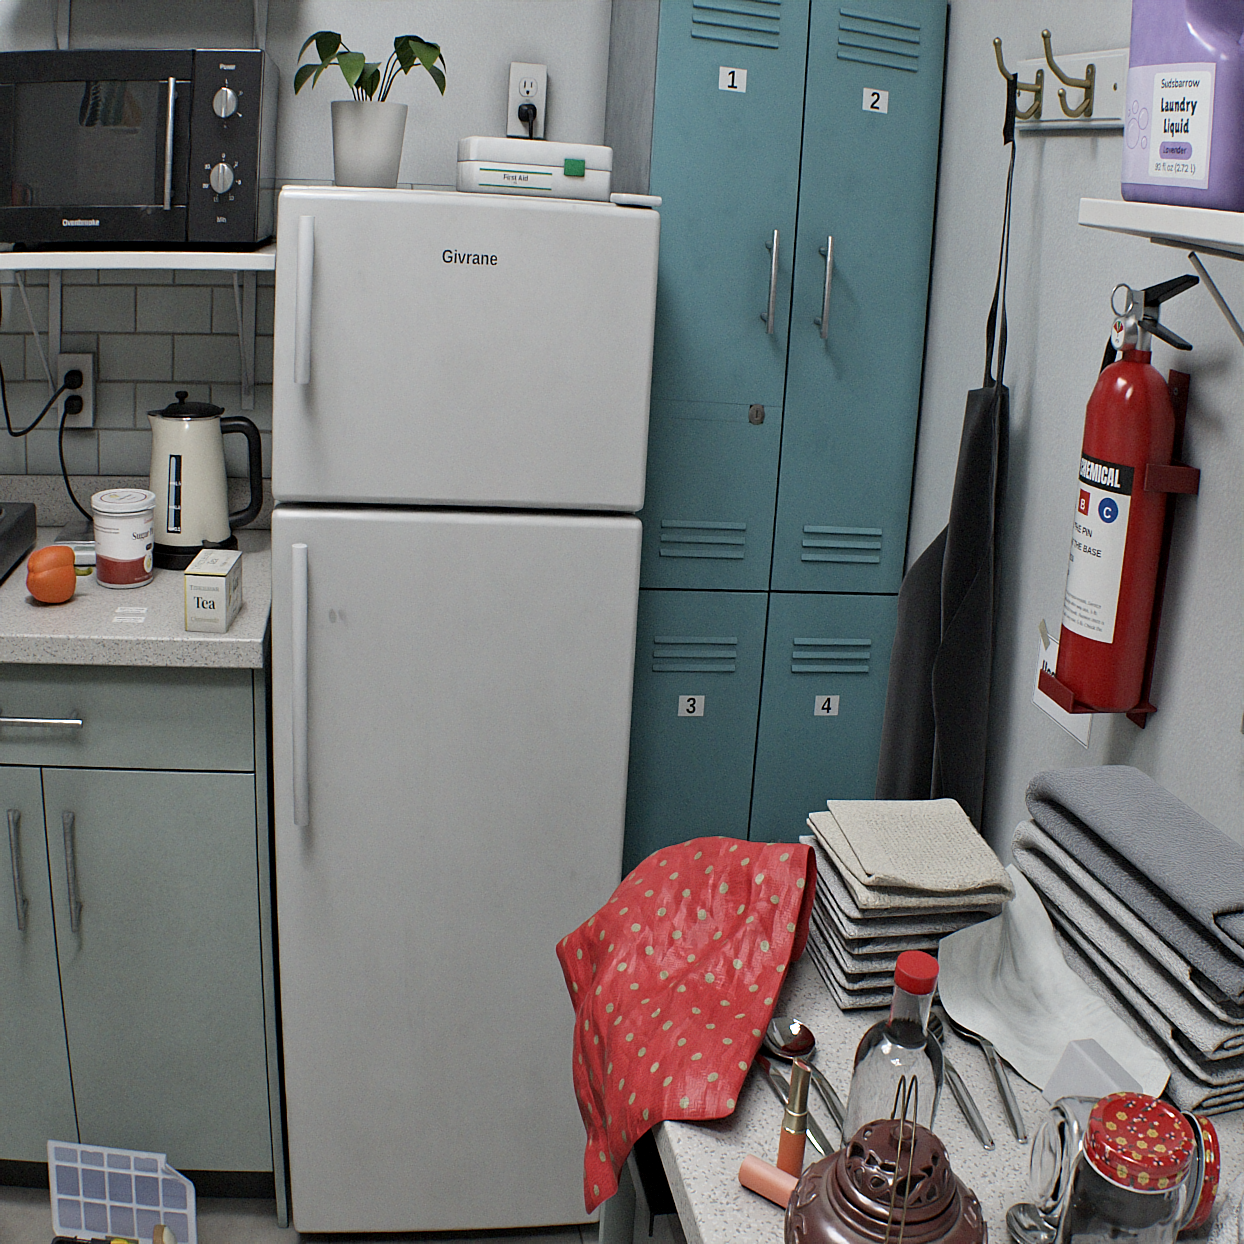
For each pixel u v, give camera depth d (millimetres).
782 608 2147
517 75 2258
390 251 1698
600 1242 1272
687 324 2006
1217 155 962
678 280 1988
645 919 1131
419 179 2300
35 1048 1913
